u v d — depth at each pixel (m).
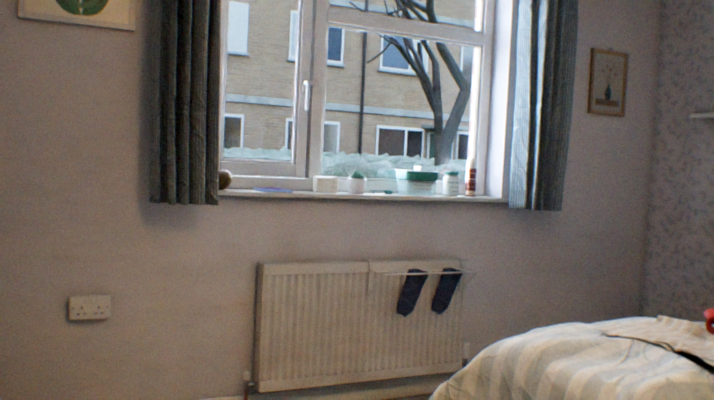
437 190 3.340
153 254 2.630
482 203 3.305
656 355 1.655
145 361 2.643
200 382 2.746
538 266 3.488
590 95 3.549
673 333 1.910
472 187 3.303
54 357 2.495
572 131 3.529
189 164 2.494
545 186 3.233
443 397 1.889
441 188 3.349
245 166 2.909
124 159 2.559
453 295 3.143
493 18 3.419
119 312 2.588
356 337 2.937
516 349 1.759
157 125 2.450
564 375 1.603
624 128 3.693
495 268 3.366
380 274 2.844
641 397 1.401
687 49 3.603
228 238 2.758
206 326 2.741
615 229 3.714
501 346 1.824
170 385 2.693
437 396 1.901
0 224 2.387
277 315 2.767
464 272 3.004
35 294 2.453
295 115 3.007
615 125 3.662
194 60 2.467
